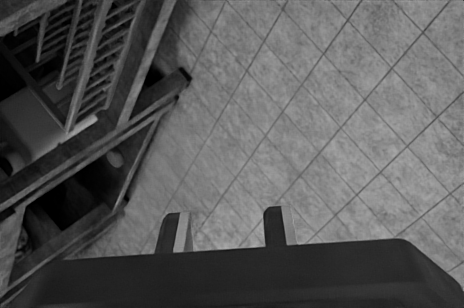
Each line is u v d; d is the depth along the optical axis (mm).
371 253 221
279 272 215
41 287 216
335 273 213
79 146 1667
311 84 1532
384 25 1327
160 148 2075
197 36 1709
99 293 211
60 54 1675
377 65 1385
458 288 227
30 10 1049
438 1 1227
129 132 1821
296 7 1451
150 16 1394
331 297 206
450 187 1414
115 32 1480
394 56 1347
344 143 1553
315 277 212
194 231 2182
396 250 221
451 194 1421
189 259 224
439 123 1354
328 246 225
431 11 1245
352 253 221
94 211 2319
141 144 1993
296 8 1453
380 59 1373
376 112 1447
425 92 1340
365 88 1435
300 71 1534
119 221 2500
